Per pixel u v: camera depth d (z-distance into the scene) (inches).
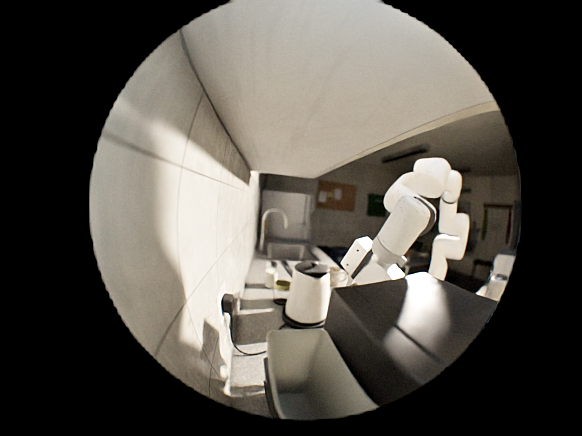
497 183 65.38
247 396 5.31
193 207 6.81
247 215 29.74
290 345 6.34
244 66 4.34
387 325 4.15
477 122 33.18
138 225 2.76
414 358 2.16
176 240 5.14
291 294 19.94
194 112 5.06
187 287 5.68
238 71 4.59
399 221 10.78
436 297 5.28
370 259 13.26
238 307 19.62
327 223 138.52
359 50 3.28
